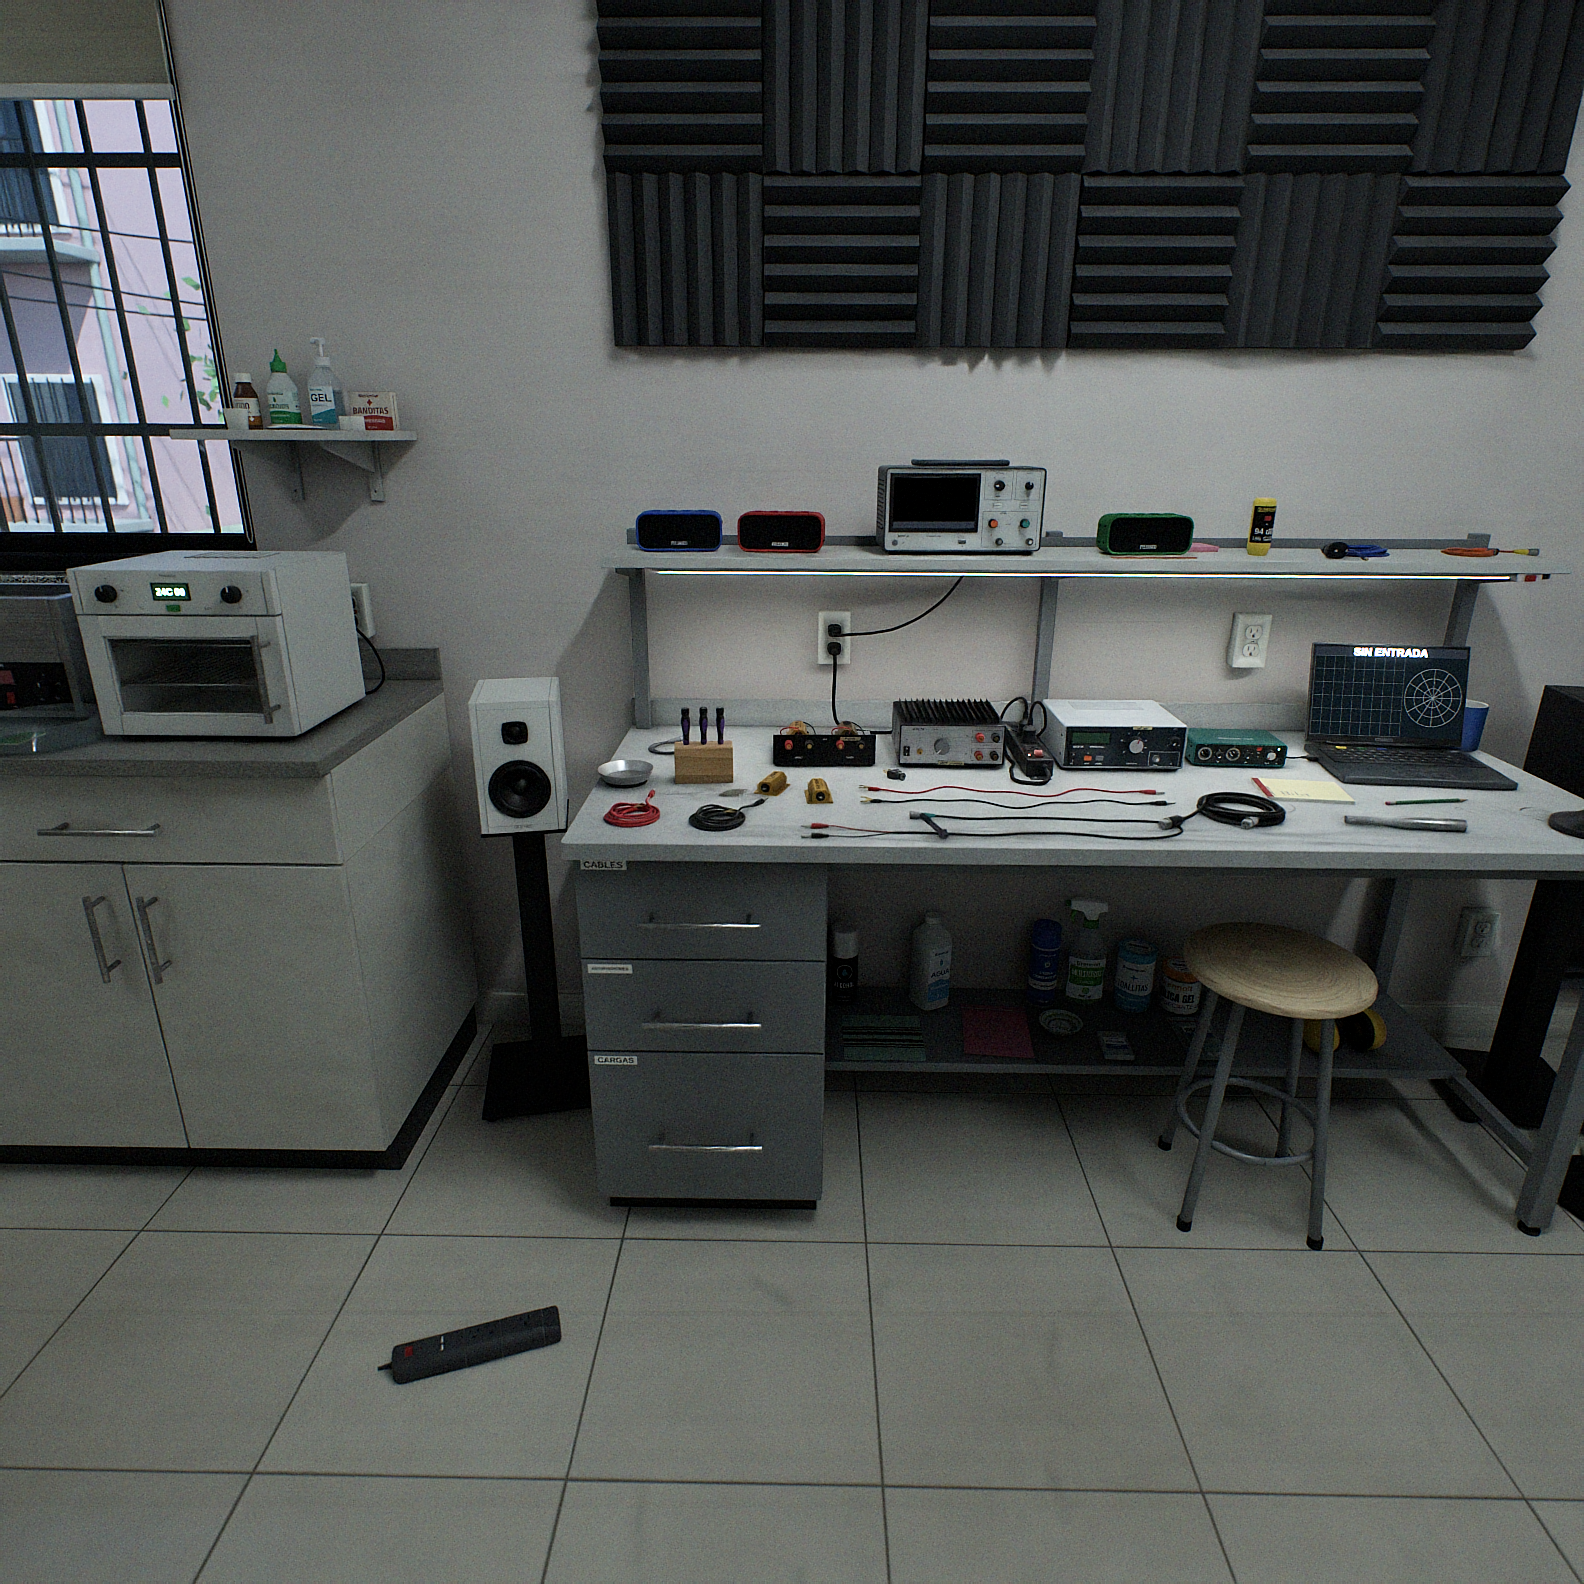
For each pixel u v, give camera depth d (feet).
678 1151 5.953
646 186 6.144
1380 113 6.011
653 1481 4.680
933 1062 6.924
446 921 7.395
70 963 5.954
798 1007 5.609
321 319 6.550
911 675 7.275
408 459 6.834
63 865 5.739
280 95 6.133
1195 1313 5.583
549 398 6.688
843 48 5.945
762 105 6.106
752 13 5.894
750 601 7.116
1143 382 6.590
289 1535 4.438
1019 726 6.655
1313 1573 4.307
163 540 7.347
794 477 6.829
